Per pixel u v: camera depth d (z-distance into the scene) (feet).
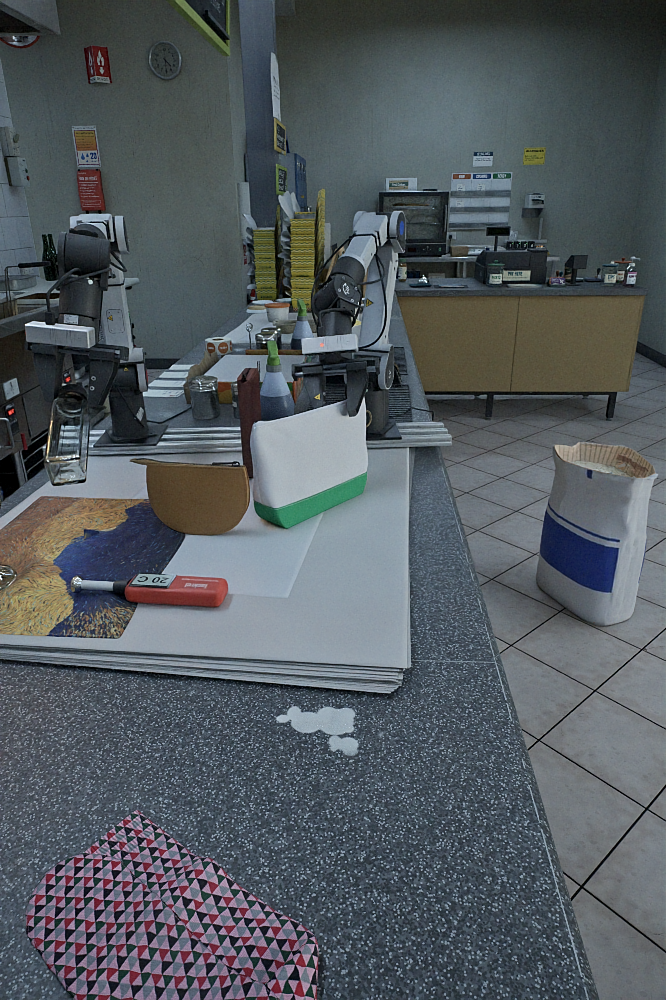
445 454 12.858
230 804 1.924
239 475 3.241
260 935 1.557
